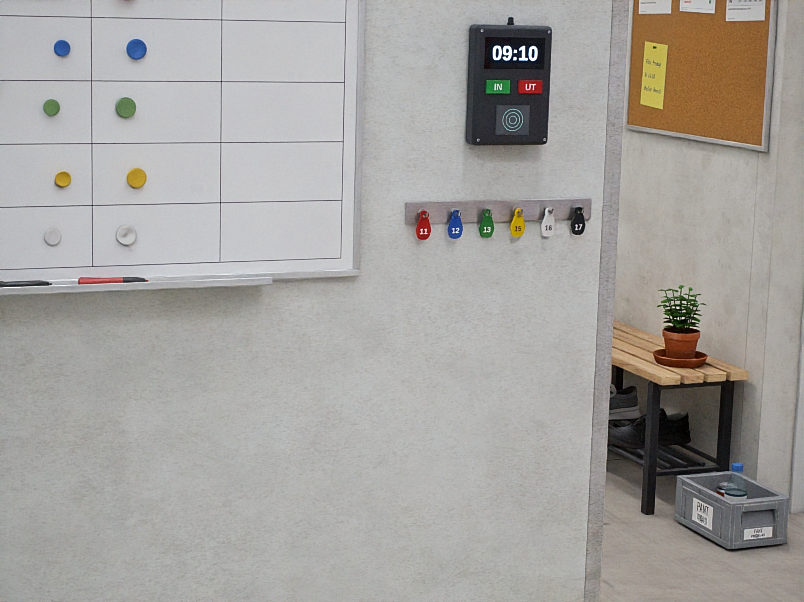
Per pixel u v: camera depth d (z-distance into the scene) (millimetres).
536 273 3571
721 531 4941
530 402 3620
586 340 3644
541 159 3529
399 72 3379
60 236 3166
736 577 4699
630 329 5820
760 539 4946
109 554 3331
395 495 3540
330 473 3476
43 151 3135
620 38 3548
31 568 3277
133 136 3192
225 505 3403
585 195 3582
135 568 3356
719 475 5183
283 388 3405
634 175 5859
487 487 3617
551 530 3694
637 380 5899
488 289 3536
